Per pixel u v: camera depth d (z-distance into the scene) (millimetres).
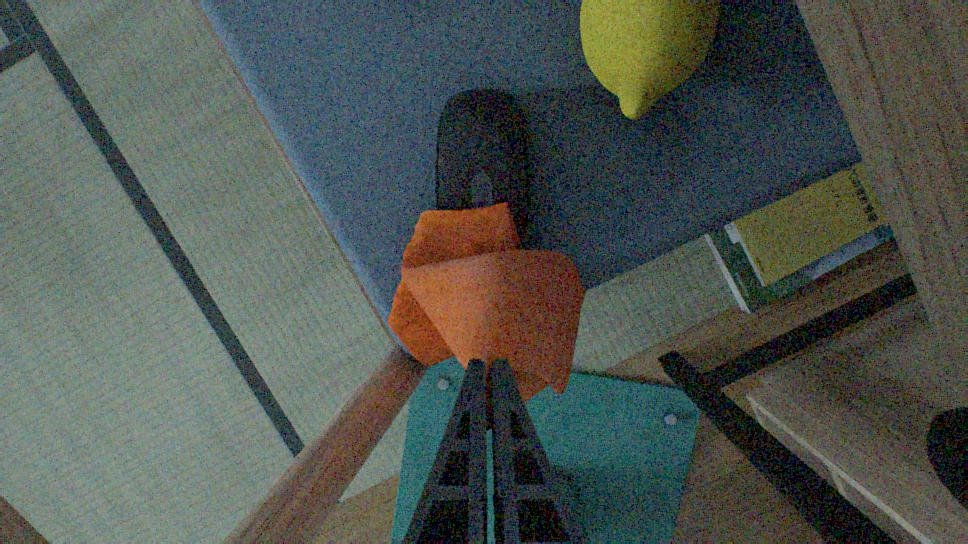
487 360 154
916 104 117
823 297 772
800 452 762
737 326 780
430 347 343
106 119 745
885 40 116
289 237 768
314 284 778
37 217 768
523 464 122
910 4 106
